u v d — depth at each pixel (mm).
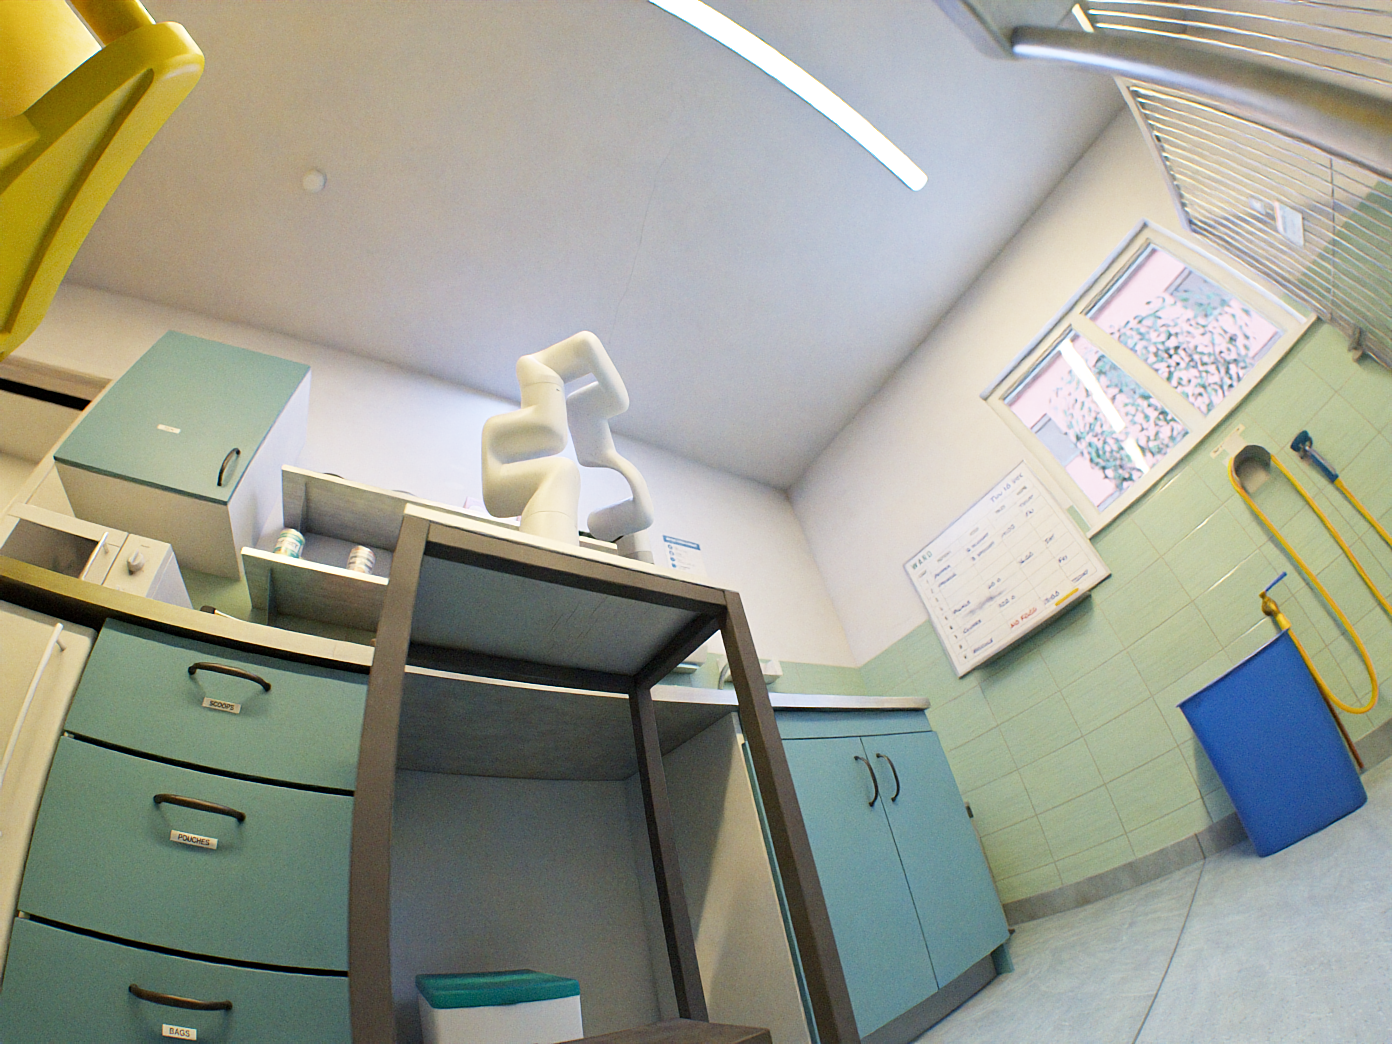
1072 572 1644
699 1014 518
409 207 1616
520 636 709
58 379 1078
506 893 1068
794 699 1184
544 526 743
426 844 1049
